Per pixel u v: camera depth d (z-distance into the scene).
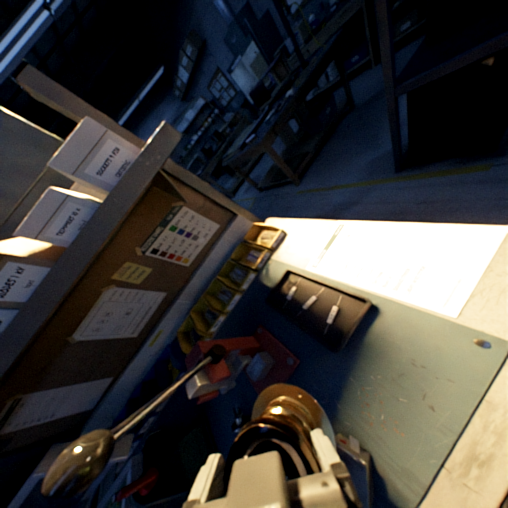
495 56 0.675
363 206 1.367
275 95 1.996
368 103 2.053
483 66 0.709
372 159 1.556
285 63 1.933
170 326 0.687
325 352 0.319
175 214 0.570
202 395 0.257
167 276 0.636
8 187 0.479
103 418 0.664
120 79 4.126
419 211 1.071
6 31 1.390
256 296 0.520
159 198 0.527
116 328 0.596
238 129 3.212
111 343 0.607
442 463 0.189
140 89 3.600
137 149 0.291
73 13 2.575
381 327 0.283
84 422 0.659
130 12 3.165
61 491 0.103
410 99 0.910
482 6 0.673
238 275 0.615
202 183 0.566
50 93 0.334
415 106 0.931
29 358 0.485
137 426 0.560
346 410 0.261
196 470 0.323
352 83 2.616
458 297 0.243
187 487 0.297
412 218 1.078
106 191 0.301
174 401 0.529
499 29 0.607
